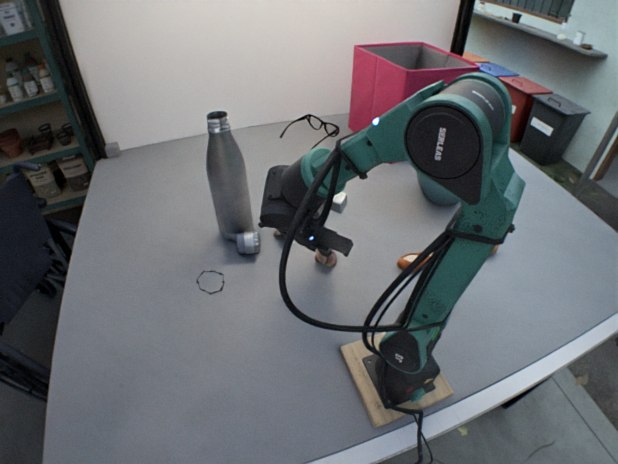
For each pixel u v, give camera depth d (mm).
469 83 236
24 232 1089
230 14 888
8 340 1452
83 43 798
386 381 484
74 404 466
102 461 409
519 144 2994
